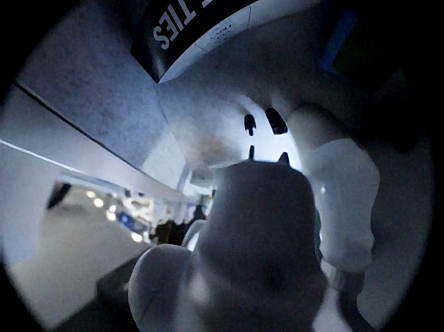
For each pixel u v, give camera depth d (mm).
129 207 1025
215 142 190
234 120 120
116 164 72
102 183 174
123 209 982
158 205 504
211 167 313
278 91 50
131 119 64
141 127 86
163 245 52
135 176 116
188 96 87
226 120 124
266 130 116
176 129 164
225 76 54
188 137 188
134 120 69
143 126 89
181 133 176
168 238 930
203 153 248
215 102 94
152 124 105
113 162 66
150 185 167
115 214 774
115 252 296
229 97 81
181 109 111
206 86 70
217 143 192
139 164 108
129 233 640
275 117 65
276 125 63
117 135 54
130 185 106
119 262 247
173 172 248
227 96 81
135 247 501
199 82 65
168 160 202
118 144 60
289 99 52
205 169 360
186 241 203
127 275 149
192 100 94
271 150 157
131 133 73
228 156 234
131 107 55
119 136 57
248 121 91
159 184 205
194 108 109
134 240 590
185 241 203
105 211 670
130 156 85
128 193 258
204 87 72
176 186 293
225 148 203
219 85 67
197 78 59
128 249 419
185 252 51
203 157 270
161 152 163
